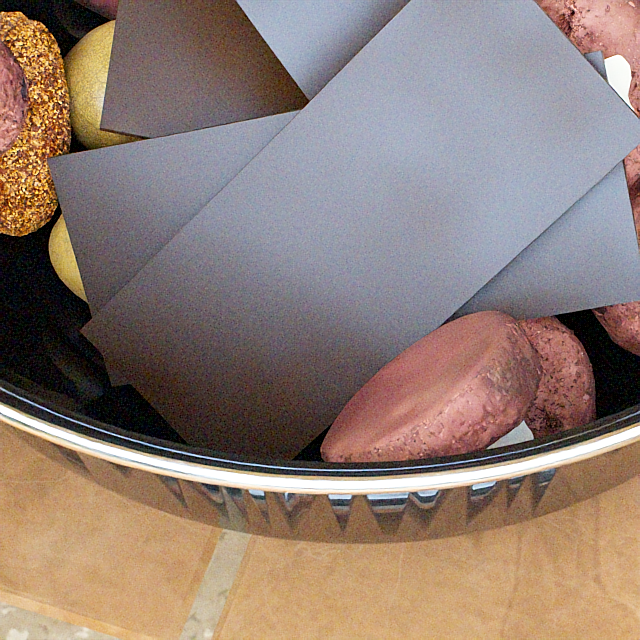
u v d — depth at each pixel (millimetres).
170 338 569
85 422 469
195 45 573
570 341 565
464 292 549
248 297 561
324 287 556
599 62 528
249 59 576
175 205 563
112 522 589
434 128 536
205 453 468
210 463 456
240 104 573
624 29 542
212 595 585
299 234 552
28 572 582
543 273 549
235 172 556
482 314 531
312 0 552
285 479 454
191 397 574
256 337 564
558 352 563
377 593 585
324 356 562
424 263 548
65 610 578
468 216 542
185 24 574
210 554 589
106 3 613
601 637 583
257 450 575
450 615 583
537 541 593
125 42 568
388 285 552
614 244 543
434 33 528
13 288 612
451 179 539
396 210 545
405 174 541
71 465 544
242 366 568
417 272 549
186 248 560
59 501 591
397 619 582
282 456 575
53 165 566
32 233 621
